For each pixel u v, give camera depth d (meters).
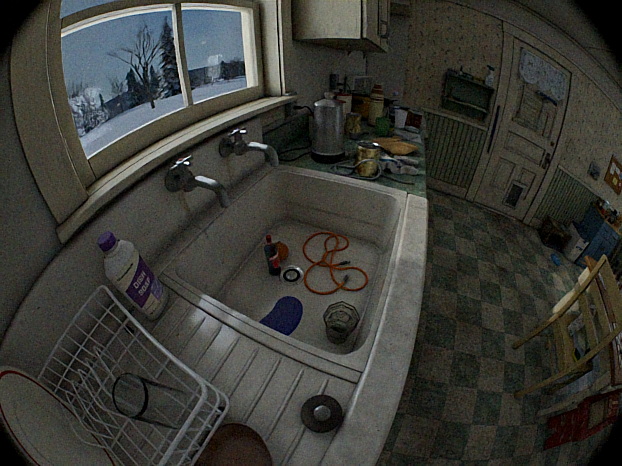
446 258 1.641
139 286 0.322
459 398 0.877
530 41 0.677
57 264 0.232
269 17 0.567
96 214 0.319
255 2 0.507
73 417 0.137
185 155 0.485
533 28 0.535
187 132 0.498
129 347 0.323
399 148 0.882
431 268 1.577
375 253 0.771
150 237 0.455
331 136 0.740
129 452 0.171
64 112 0.206
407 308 0.381
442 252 1.690
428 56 1.466
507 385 0.836
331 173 0.757
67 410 0.136
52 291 0.221
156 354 0.322
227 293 0.664
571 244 1.400
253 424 0.256
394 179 0.720
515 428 0.596
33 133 0.126
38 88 0.091
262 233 0.820
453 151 2.004
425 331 1.222
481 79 1.300
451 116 1.761
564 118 0.940
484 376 0.931
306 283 0.682
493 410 0.752
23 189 0.145
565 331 0.593
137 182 0.396
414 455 0.694
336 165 0.779
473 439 0.663
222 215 0.603
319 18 0.599
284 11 0.554
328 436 0.243
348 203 0.742
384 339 0.342
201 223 0.571
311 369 0.323
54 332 0.217
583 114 0.700
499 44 0.957
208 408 0.267
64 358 0.232
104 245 0.248
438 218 2.014
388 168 0.746
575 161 1.095
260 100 0.764
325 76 1.109
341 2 0.517
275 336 0.358
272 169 0.786
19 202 0.141
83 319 0.296
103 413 0.208
